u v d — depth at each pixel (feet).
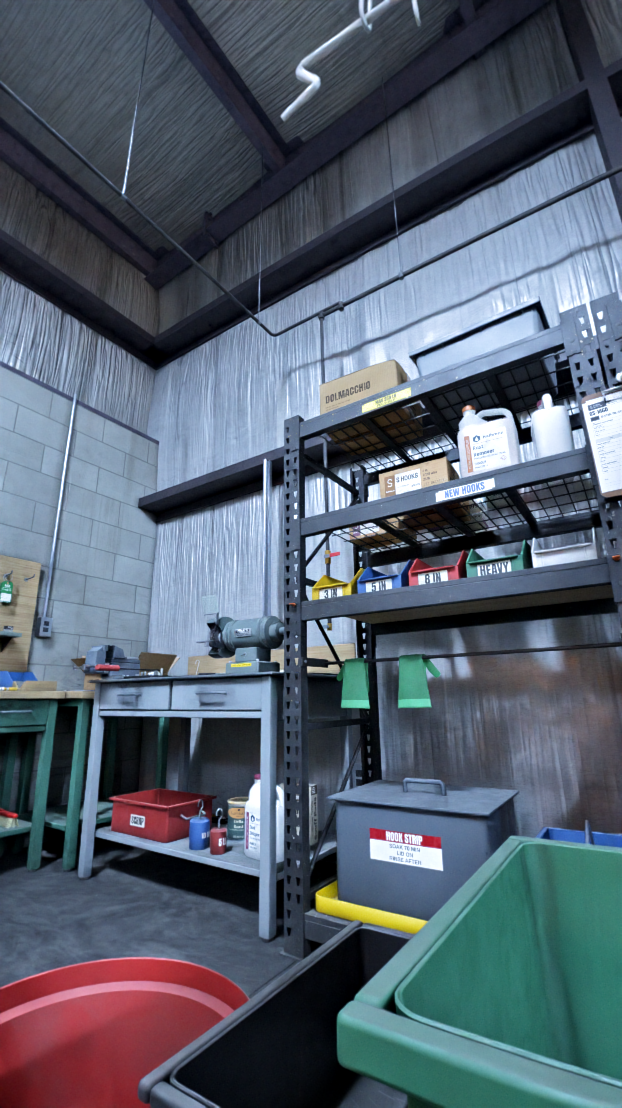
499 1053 0.620
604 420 4.413
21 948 5.168
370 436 7.074
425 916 4.664
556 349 4.982
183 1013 2.167
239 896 6.600
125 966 2.294
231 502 11.392
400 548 7.567
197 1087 1.063
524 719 6.922
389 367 6.489
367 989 0.773
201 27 9.864
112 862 8.030
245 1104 1.162
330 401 6.875
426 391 5.672
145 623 11.943
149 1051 2.153
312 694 6.824
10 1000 2.059
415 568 5.641
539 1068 0.591
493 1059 0.610
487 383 5.895
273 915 5.417
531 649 4.881
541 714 6.815
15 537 9.682
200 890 6.816
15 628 9.279
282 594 9.903
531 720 6.869
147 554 12.349
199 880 7.207
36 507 10.145
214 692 6.392
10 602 9.141
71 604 10.434
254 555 10.581
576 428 6.485
